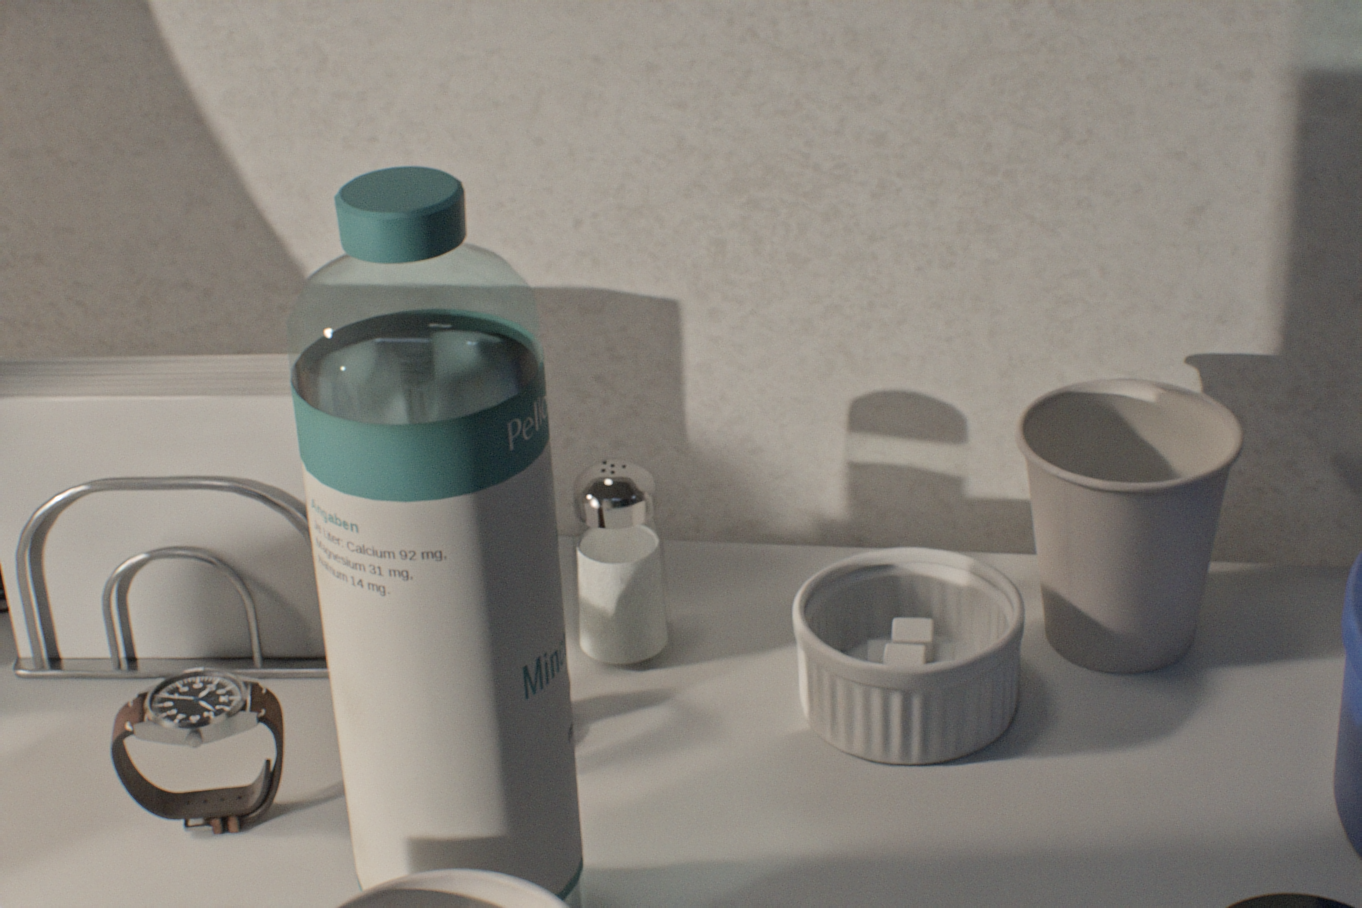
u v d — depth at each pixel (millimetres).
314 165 1099
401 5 1057
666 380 1126
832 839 948
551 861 856
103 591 1043
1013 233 1069
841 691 979
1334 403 1086
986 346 1096
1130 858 931
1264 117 1029
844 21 1034
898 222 1074
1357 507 1109
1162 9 1013
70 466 1021
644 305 1110
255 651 1052
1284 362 1080
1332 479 1104
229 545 1036
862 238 1080
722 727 1013
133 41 1082
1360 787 914
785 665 1050
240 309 1139
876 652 1021
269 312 1138
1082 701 1019
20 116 1107
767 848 945
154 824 972
